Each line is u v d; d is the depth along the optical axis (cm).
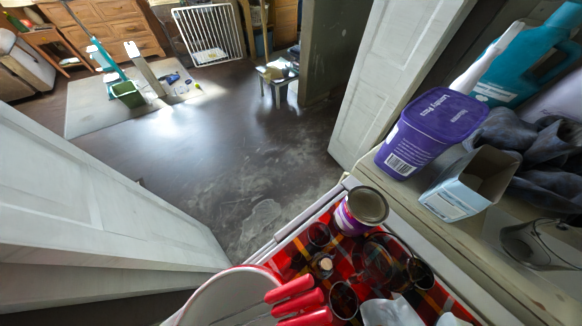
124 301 44.7
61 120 193.3
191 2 237.0
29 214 23.9
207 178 148.1
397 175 41.7
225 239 118.1
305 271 31.0
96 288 36.6
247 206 132.9
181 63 281.2
